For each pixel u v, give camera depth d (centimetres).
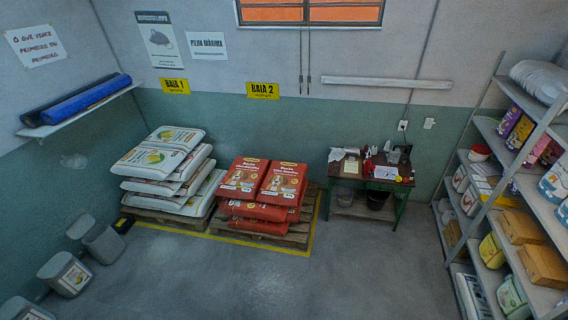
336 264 275.1
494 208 207.2
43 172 244.4
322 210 335.3
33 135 214.4
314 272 268.9
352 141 305.0
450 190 279.8
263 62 268.2
